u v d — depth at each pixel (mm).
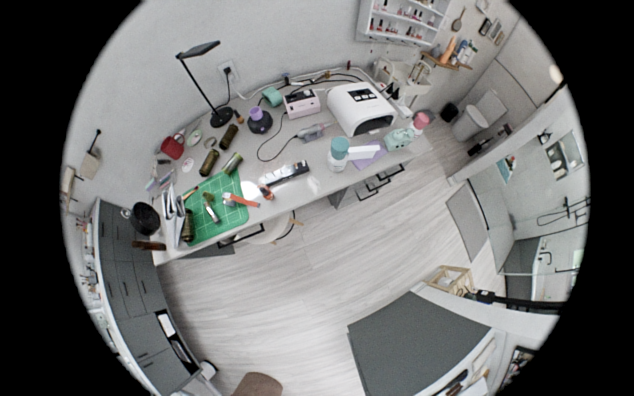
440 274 933
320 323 918
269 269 1043
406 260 1078
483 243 1081
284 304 961
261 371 696
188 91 407
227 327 841
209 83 444
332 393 618
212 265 1016
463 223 1160
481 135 1413
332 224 1163
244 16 254
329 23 404
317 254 1092
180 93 386
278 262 1063
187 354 455
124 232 492
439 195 1256
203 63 344
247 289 980
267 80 594
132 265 466
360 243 1122
